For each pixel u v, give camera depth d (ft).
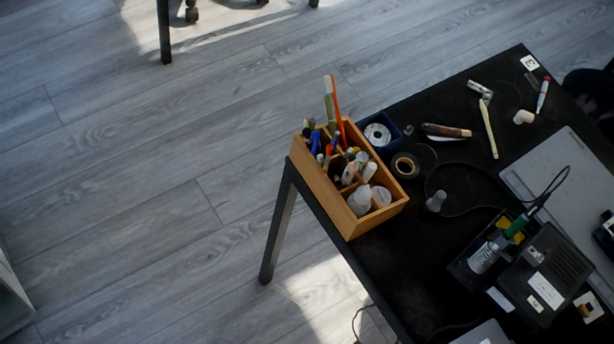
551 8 8.389
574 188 3.907
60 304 5.383
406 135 3.913
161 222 5.934
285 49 7.229
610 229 3.763
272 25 7.385
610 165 4.066
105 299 5.477
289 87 6.964
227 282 5.744
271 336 5.556
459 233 3.623
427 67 7.437
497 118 4.102
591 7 8.569
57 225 5.745
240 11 7.422
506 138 4.030
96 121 6.370
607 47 8.196
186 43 7.055
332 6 7.696
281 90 6.926
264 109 6.765
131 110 6.501
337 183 3.138
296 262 5.949
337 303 5.807
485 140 3.994
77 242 5.697
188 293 5.633
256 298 5.711
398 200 3.441
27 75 6.518
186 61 6.927
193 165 6.293
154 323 5.445
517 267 3.188
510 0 8.316
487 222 3.690
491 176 3.846
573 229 3.750
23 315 5.124
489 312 3.402
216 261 5.829
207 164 6.324
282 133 6.647
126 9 7.179
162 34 6.379
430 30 7.759
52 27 6.890
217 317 5.565
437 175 3.800
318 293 5.828
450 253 3.549
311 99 6.928
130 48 6.902
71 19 6.987
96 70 6.686
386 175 3.543
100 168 6.112
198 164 6.308
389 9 7.828
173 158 6.297
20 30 6.804
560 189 3.885
